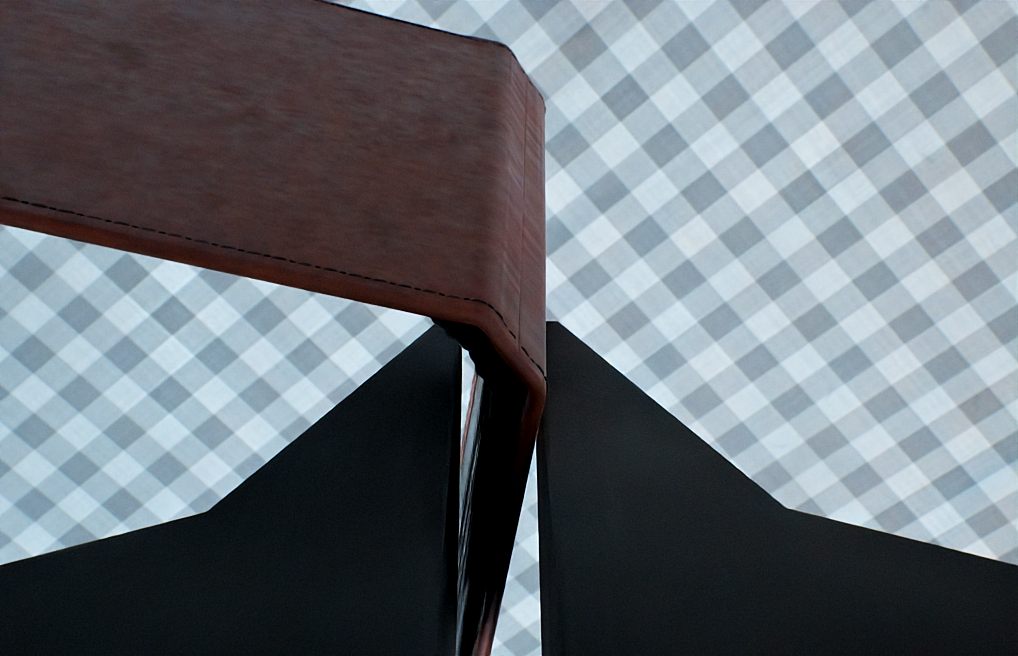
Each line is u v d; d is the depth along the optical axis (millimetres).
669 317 280
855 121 259
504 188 120
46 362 291
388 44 145
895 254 271
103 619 79
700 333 281
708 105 259
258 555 85
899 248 271
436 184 116
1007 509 297
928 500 297
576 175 266
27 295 284
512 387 126
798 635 78
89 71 118
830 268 273
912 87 256
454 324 105
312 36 141
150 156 107
